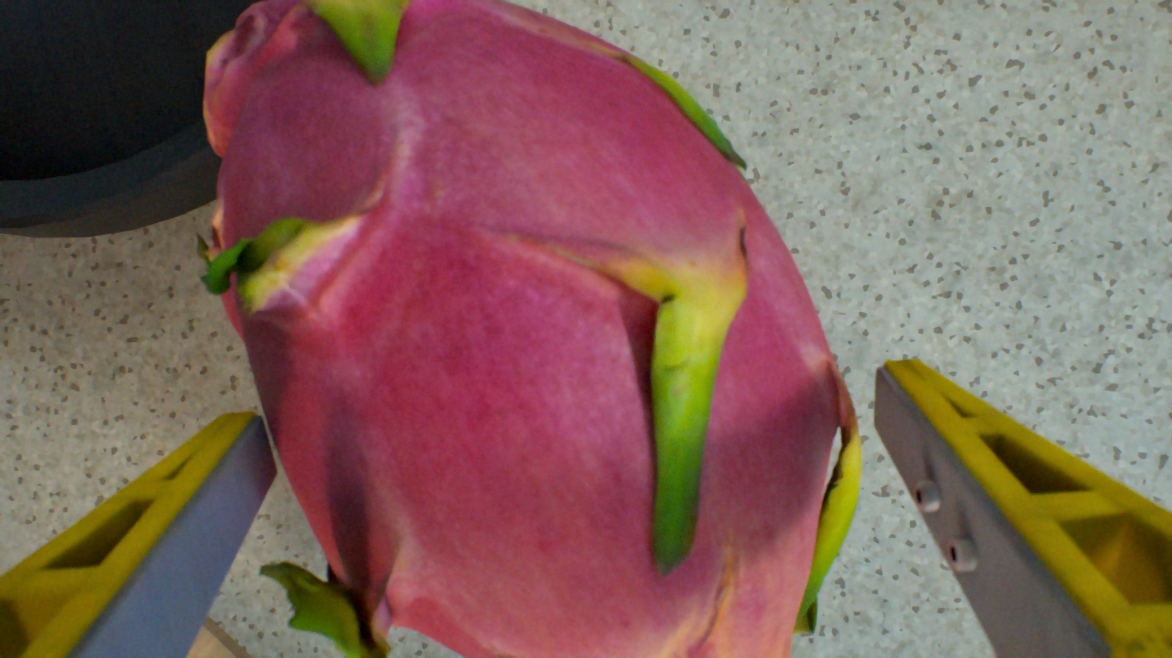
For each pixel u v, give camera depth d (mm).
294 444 100
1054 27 186
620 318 88
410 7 106
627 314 88
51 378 211
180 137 188
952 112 188
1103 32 185
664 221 91
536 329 87
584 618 90
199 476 93
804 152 192
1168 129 184
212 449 99
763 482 95
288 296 89
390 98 95
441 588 93
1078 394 187
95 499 210
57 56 192
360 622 101
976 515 79
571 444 86
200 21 189
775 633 104
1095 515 74
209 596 90
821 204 191
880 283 190
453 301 88
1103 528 75
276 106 104
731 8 193
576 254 86
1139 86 184
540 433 86
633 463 87
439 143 91
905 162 189
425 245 89
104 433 209
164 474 94
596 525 87
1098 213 186
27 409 211
